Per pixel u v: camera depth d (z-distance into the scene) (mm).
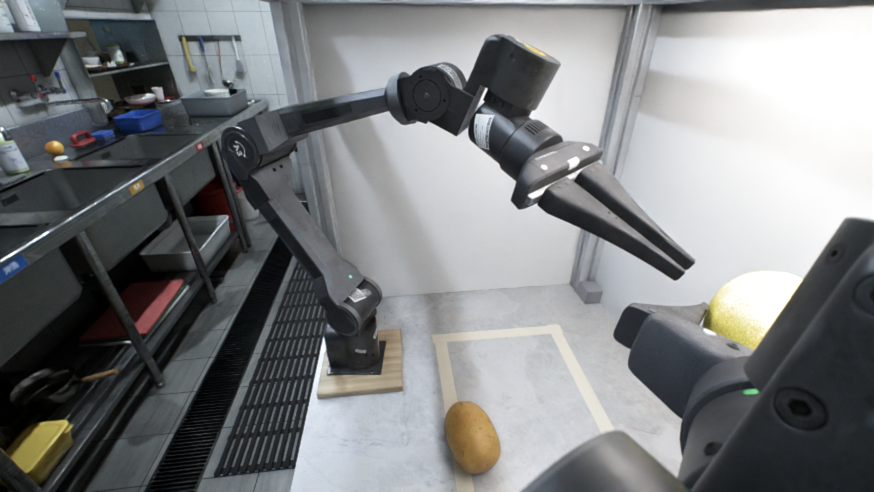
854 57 354
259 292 2296
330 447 556
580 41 643
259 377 1730
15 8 1673
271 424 1526
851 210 363
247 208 3069
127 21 2703
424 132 688
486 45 358
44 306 1186
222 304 2196
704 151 533
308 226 578
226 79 3097
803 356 70
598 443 66
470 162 727
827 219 384
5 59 1743
